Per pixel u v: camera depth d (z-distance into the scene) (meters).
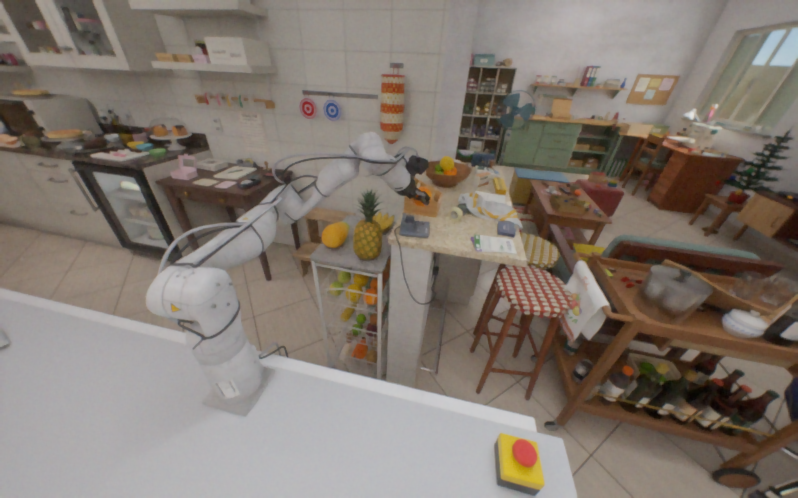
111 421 0.568
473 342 1.703
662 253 1.206
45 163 2.119
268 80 1.930
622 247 1.233
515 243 0.999
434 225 1.093
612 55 4.547
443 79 1.675
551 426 1.353
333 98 1.869
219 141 2.301
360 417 0.592
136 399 0.606
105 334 0.745
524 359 1.724
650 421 1.178
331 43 1.723
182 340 0.742
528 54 4.806
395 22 1.587
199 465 0.511
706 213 3.714
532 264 1.430
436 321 1.960
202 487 0.485
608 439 1.358
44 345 0.710
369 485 0.496
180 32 1.917
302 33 1.734
